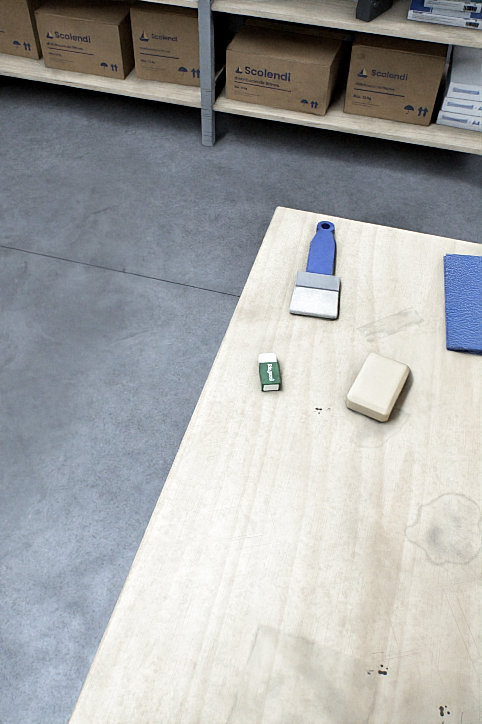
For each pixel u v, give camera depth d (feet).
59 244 6.966
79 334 6.167
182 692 1.632
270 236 2.740
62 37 7.932
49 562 4.767
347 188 7.689
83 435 5.460
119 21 7.674
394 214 7.398
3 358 5.966
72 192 7.539
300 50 7.449
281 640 1.715
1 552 4.807
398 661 1.688
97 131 8.348
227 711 1.607
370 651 1.702
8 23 8.161
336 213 7.389
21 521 4.964
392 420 2.163
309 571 1.834
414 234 2.766
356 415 2.172
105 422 5.546
